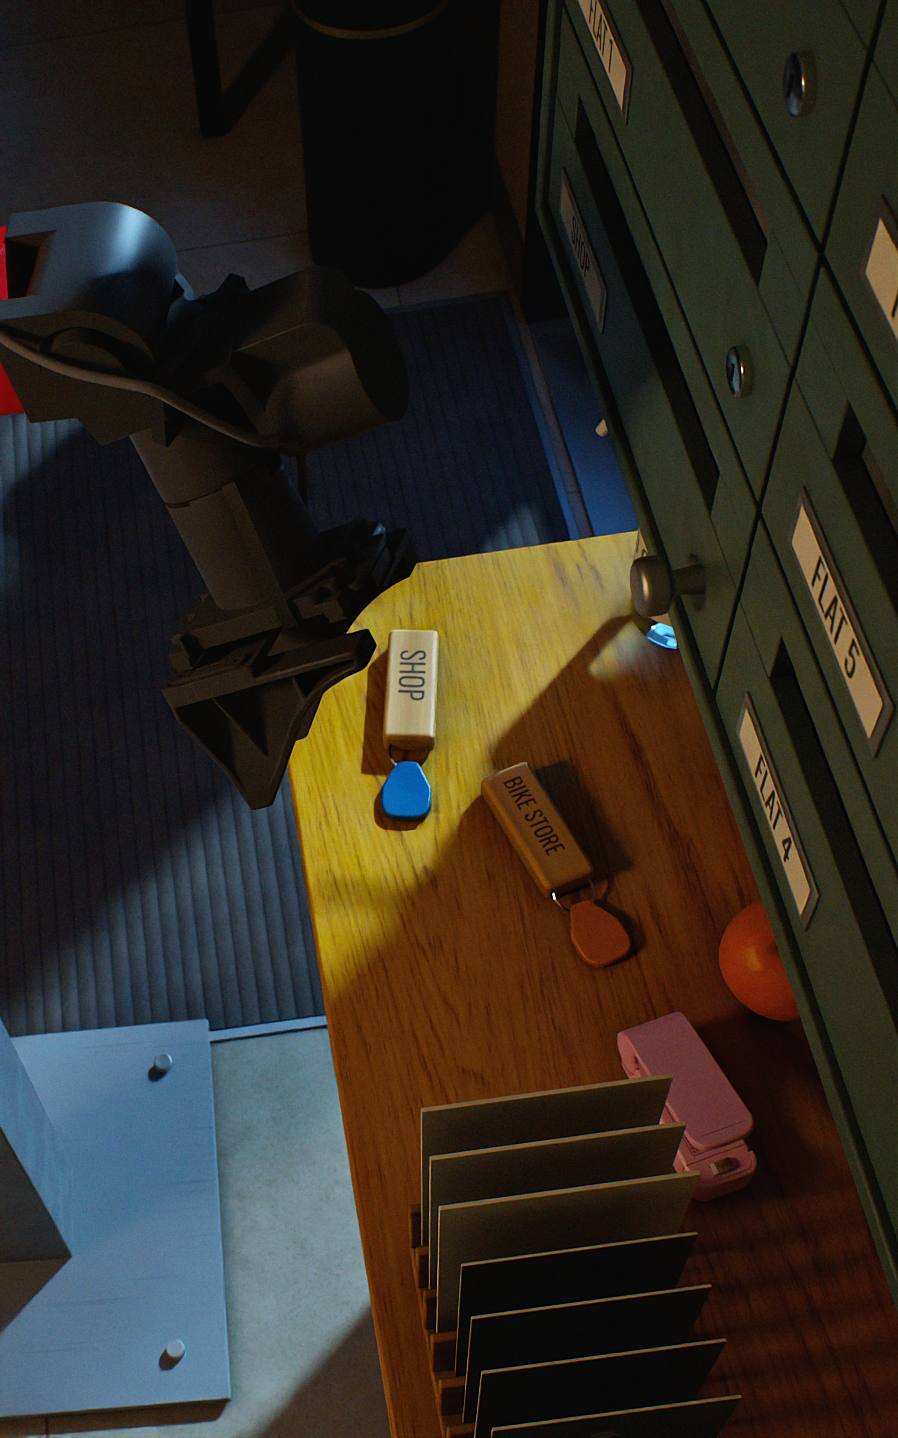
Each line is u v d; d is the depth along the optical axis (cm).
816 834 61.9
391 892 105.9
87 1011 189.6
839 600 55.6
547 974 101.7
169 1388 164.9
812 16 51.1
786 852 65.3
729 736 71.5
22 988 192.0
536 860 104.0
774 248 57.4
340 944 104.3
